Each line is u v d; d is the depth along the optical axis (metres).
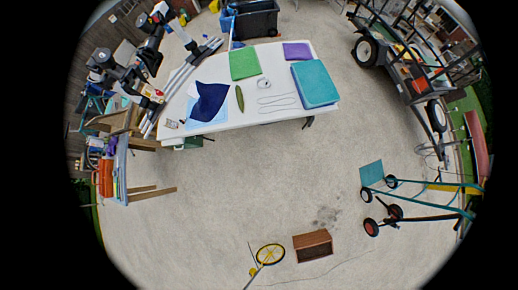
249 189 1.137
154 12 0.226
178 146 1.039
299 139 1.294
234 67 0.677
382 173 1.129
